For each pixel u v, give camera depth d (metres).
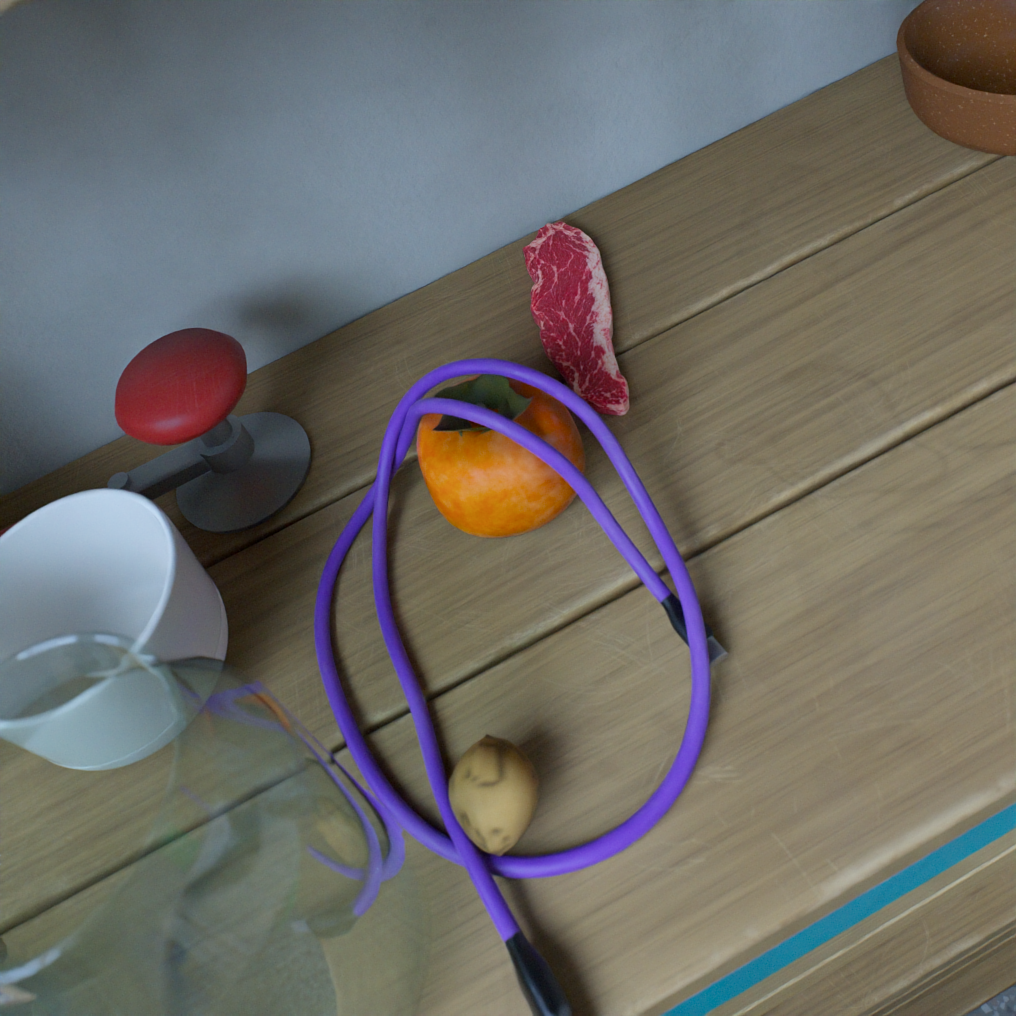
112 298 0.482
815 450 0.408
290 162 0.475
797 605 0.364
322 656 0.396
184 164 0.454
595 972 0.300
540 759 0.350
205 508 0.466
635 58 0.518
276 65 0.442
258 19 0.426
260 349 0.539
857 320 0.451
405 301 0.547
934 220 0.481
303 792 0.365
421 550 0.427
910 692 0.332
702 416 0.436
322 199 0.495
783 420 0.423
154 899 0.352
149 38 0.413
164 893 0.353
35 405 0.503
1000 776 0.308
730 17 0.527
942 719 0.324
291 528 0.455
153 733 0.360
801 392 0.431
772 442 0.417
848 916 0.381
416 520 0.439
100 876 0.368
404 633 0.400
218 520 0.462
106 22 0.402
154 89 0.427
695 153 0.569
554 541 0.412
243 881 0.348
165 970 0.334
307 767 0.380
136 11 0.404
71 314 0.479
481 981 0.307
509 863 0.322
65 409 0.512
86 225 0.453
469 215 0.539
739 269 0.494
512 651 0.387
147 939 0.343
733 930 0.298
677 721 0.346
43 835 0.381
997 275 0.447
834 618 0.357
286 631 0.416
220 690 0.405
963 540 0.364
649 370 0.463
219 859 0.356
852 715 0.332
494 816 0.315
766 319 0.466
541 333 0.486
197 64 0.428
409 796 0.353
